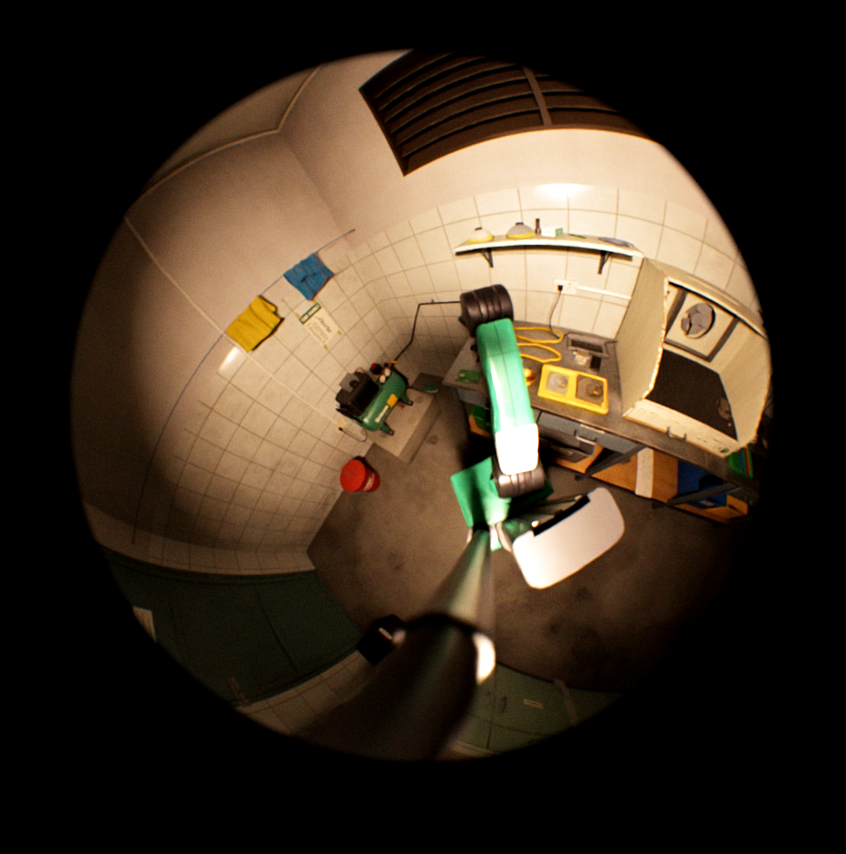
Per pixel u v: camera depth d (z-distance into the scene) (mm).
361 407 1150
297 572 1030
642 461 635
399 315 1444
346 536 1348
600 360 548
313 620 663
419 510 1289
